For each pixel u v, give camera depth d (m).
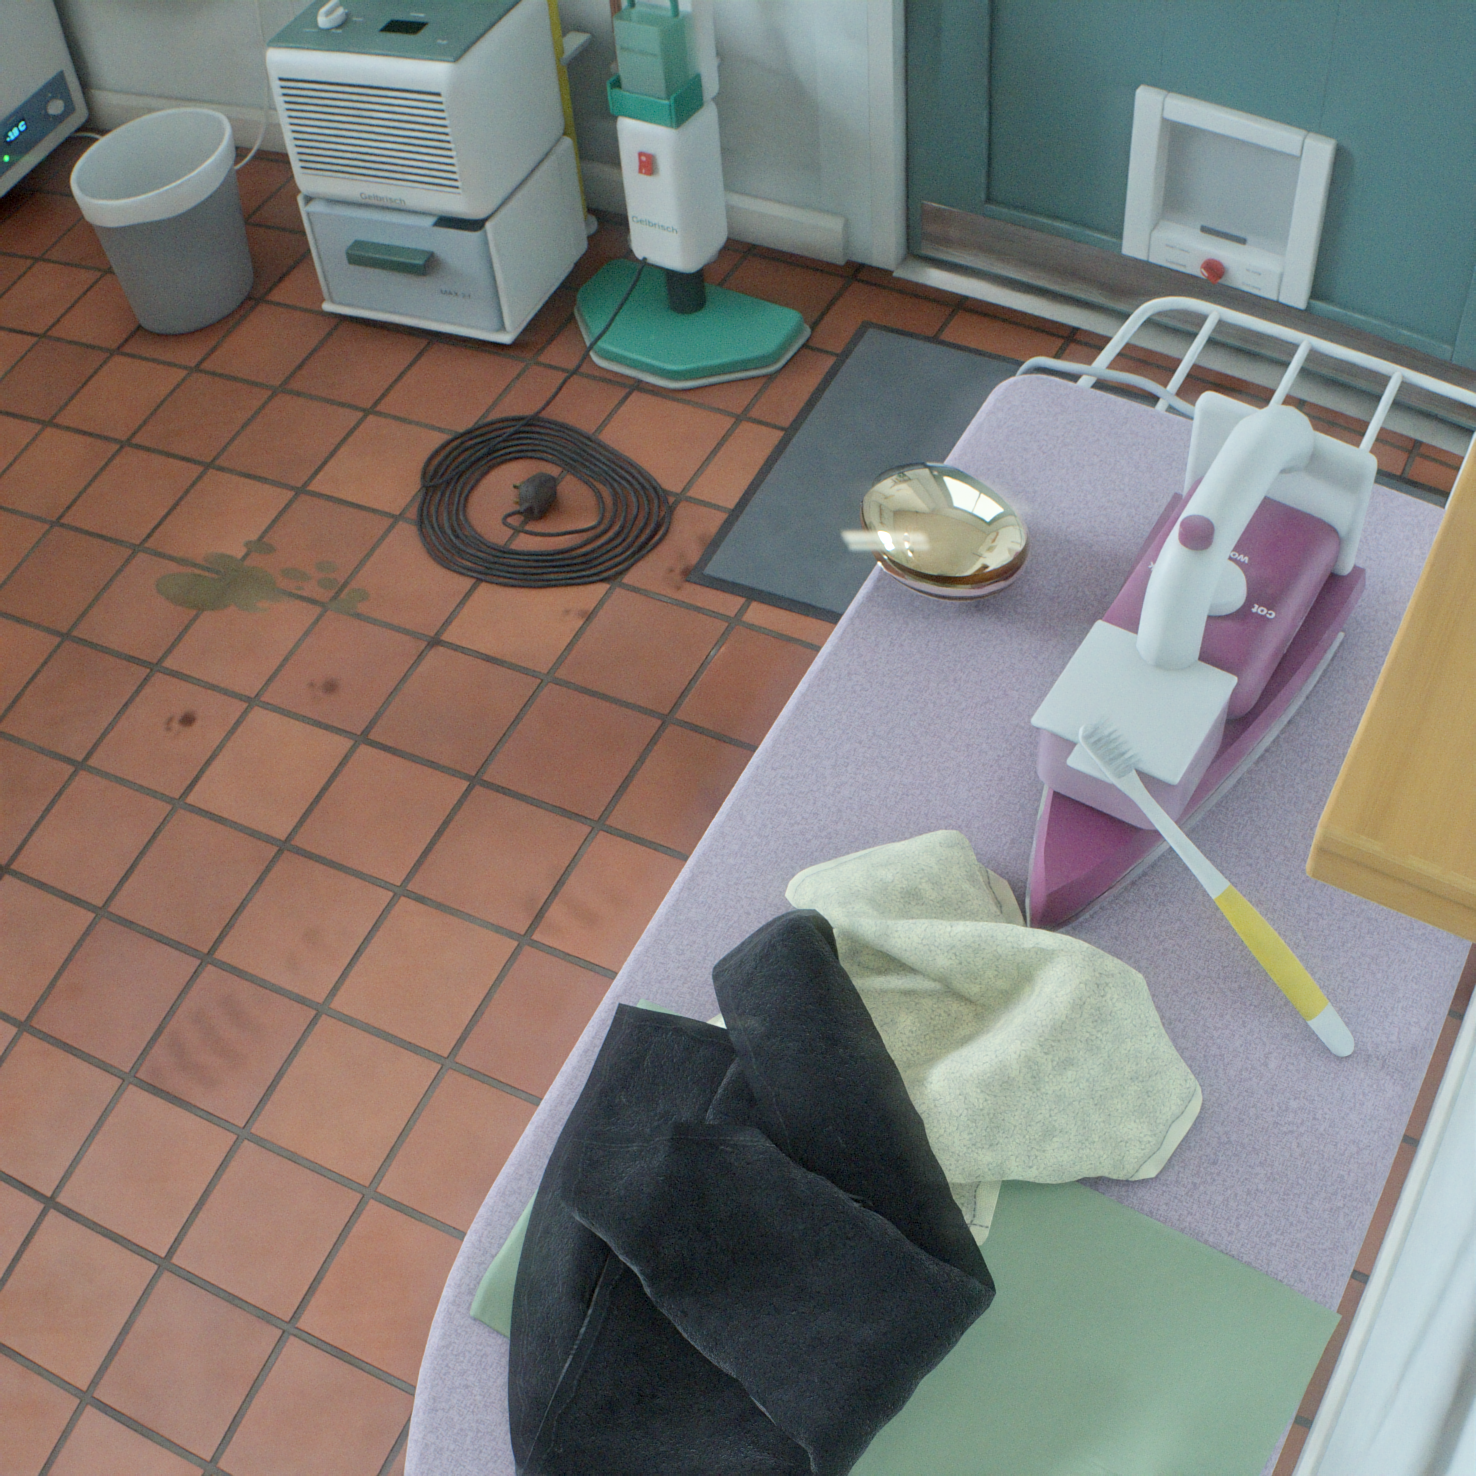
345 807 2.018
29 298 2.445
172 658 2.117
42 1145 1.845
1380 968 0.907
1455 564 0.442
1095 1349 0.824
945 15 2.025
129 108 2.582
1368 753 0.417
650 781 2.028
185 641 2.128
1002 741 0.962
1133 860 0.912
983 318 2.355
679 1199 0.811
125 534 2.211
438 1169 1.834
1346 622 1.000
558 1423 0.788
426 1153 1.841
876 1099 0.824
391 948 1.941
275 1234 1.804
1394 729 0.420
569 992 1.917
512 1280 0.833
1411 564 1.020
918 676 0.980
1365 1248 1.801
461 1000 1.914
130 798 2.030
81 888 1.979
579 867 1.981
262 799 2.025
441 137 2.010
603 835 1.998
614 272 2.356
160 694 2.094
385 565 2.171
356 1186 1.826
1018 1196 0.853
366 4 1.982
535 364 2.323
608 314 2.316
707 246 2.197
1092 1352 0.823
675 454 2.243
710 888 0.924
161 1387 1.736
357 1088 1.872
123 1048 1.892
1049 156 2.176
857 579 2.144
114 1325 1.762
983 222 2.299
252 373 2.337
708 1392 0.806
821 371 2.308
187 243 2.234
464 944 1.942
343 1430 1.721
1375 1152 0.865
